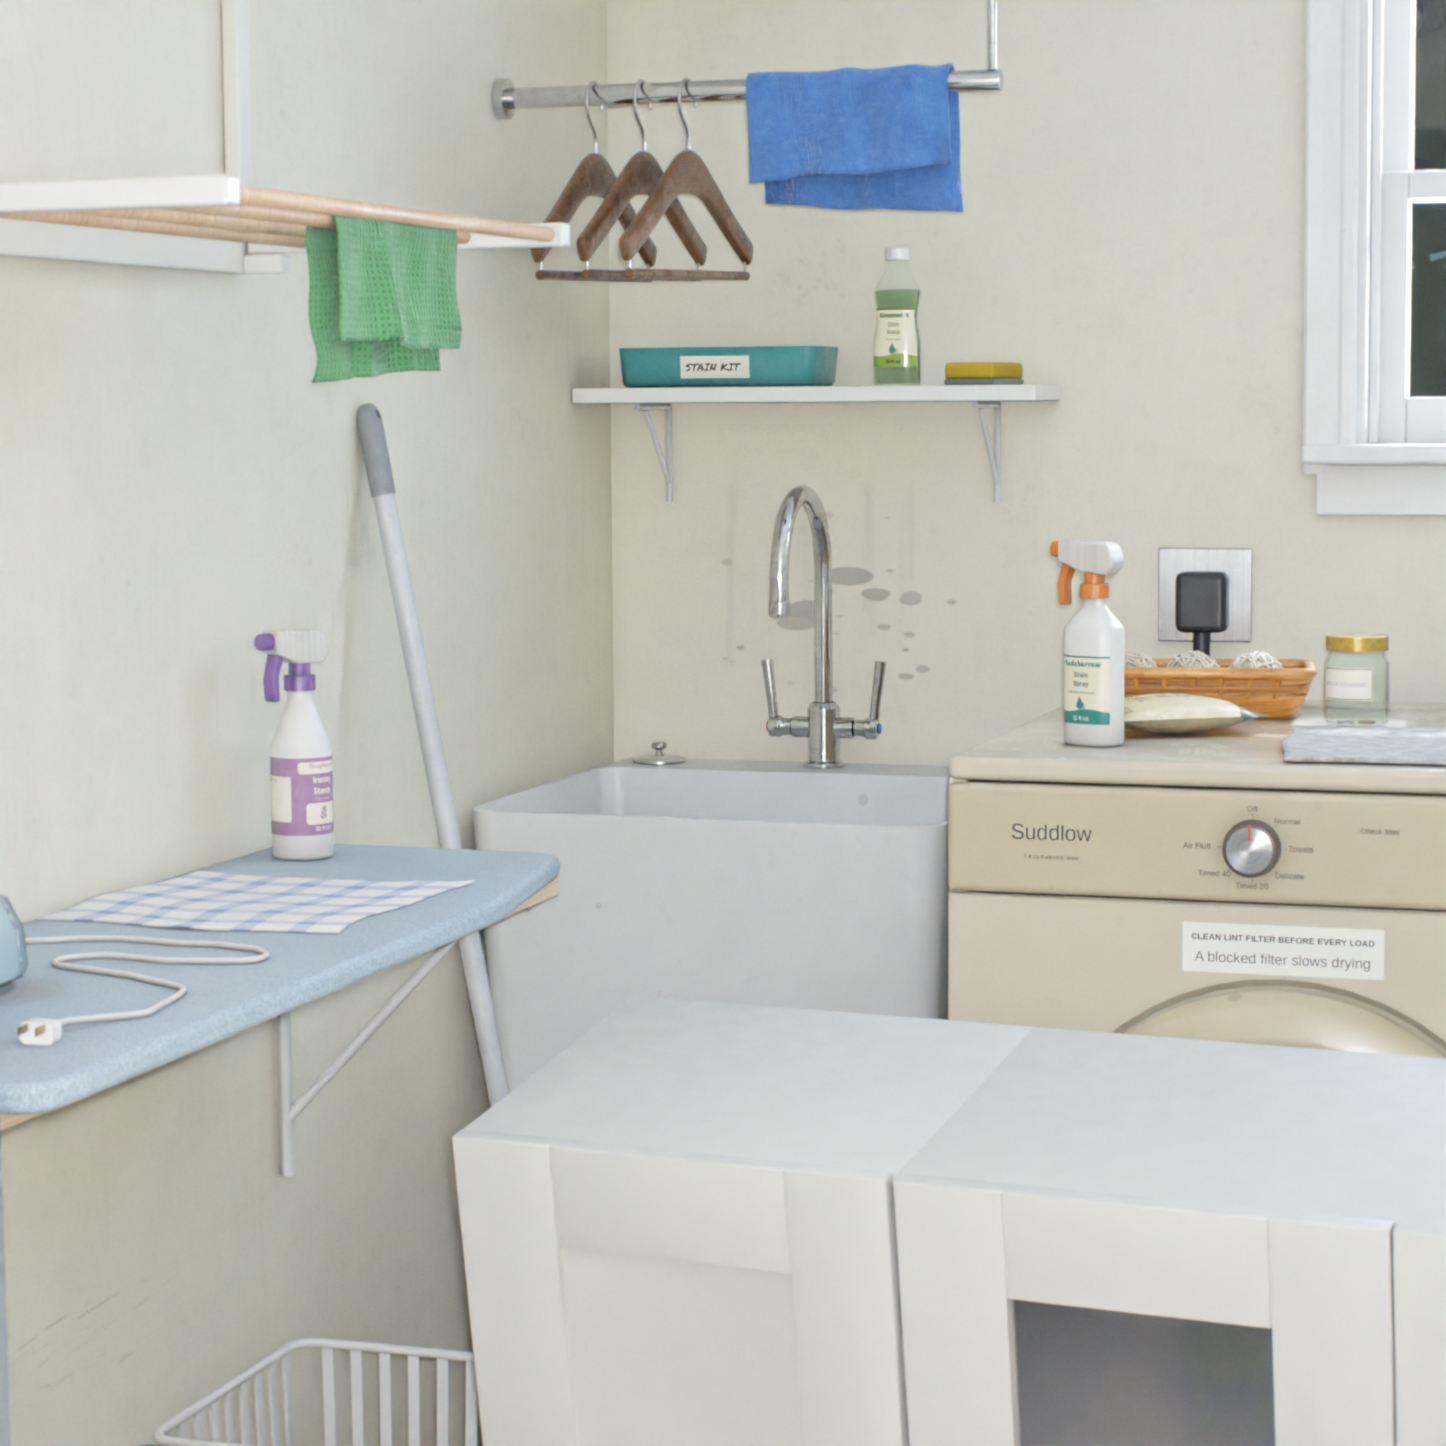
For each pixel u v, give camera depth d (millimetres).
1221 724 3390
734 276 3809
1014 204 3929
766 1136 2503
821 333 4021
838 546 4041
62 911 2758
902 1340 2443
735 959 3524
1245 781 3129
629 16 4058
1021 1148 2442
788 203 3643
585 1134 2535
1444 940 3086
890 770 3956
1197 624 3867
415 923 2697
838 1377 2458
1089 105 3889
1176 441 3896
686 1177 2467
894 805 3909
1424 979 3096
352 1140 3395
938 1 3934
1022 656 3981
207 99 3018
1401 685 3840
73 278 2784
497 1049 3385
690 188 3652
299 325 3223
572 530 3993
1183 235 3869
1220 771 3136
